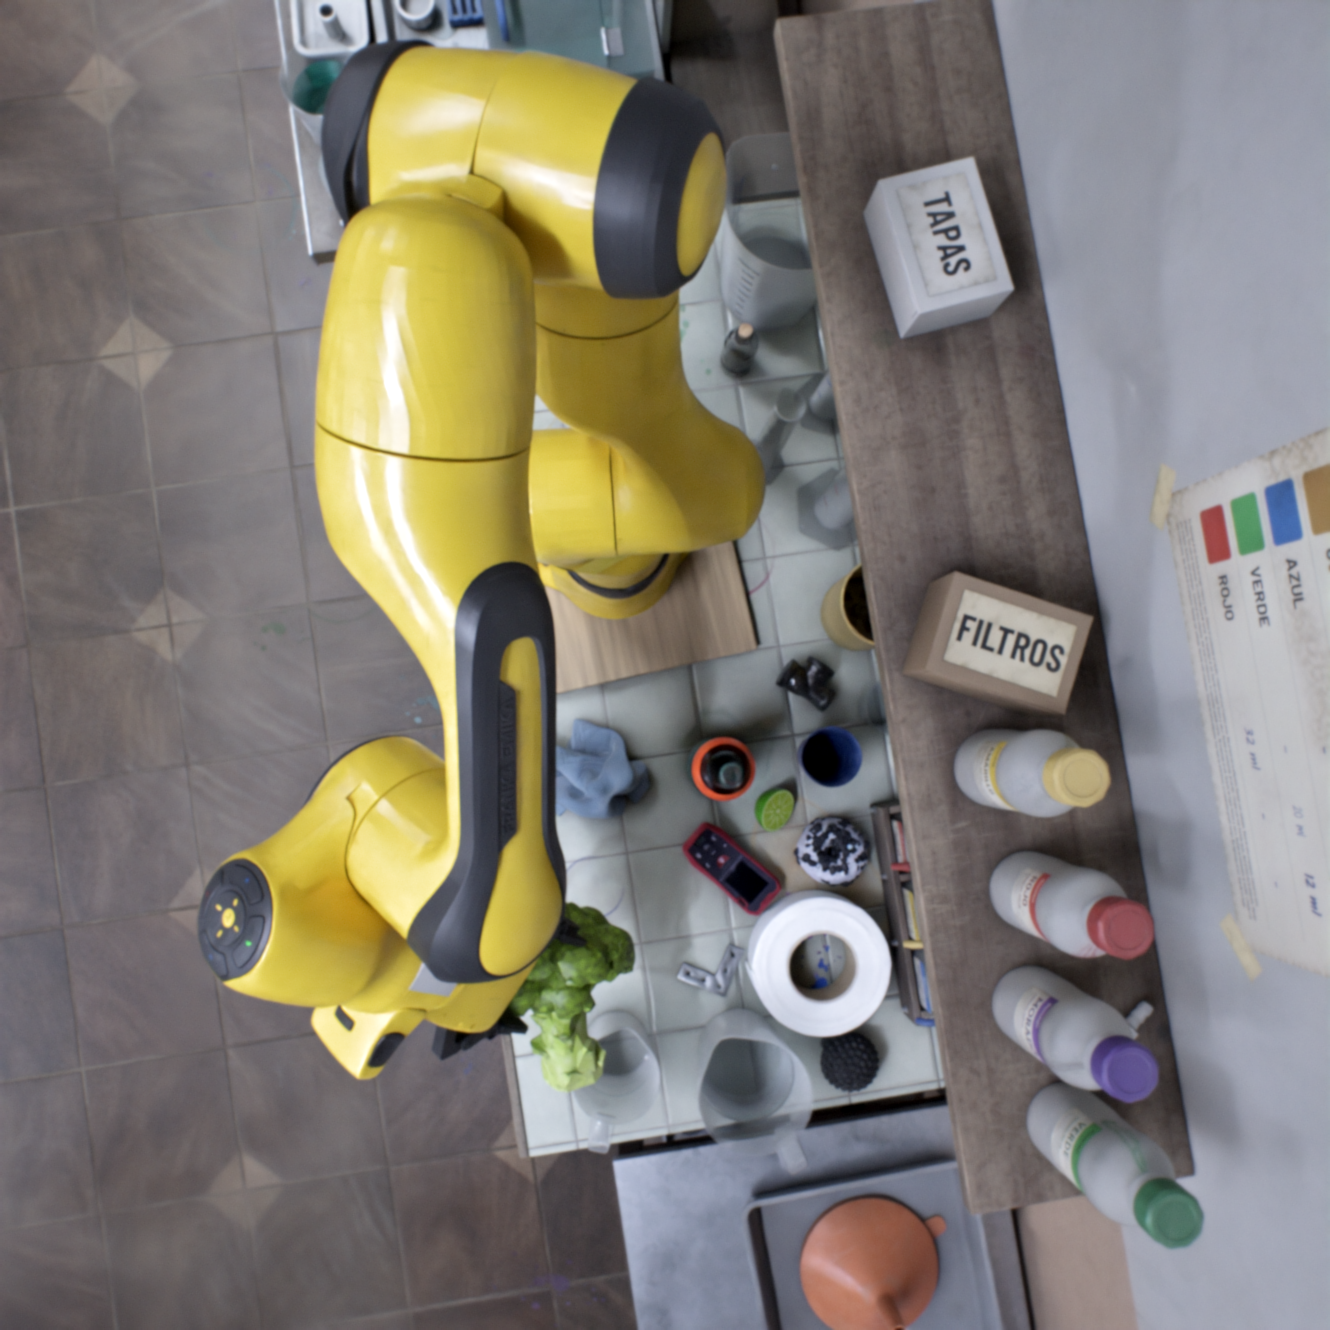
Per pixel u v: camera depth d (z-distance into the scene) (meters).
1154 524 0.665
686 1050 1.151
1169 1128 0.738
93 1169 1.949
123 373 2.025
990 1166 0.732
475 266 0.439
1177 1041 0.736
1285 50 0.487
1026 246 0.767
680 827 1.164
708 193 0.481
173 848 1.982
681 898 1.160
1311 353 0.500
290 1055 1.971
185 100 2.057
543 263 0.502
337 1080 1.972
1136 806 0.746
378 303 0.438
